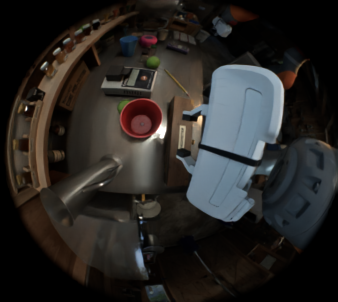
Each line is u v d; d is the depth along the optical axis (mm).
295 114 1422
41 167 87
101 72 232
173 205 1364
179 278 569
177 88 336
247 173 62
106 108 265
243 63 886
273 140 50
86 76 205
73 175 92
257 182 895
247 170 62
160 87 316
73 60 79
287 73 159
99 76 233
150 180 331
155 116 268
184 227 1480
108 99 263
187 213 1461
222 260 890
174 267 850
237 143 79
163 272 704
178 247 1423
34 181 62
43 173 90
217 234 1755
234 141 79
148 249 709
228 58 1630
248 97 60
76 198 68
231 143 82
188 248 1141
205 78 1393
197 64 357
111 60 233
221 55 1540
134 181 314
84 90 222
